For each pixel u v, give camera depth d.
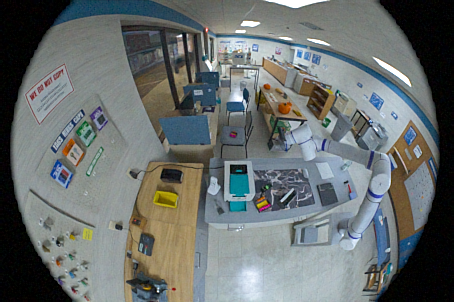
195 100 2.056
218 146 2.489
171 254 0.605
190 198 0.914
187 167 1.110
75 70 0.204
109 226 0.486
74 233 0.179
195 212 0.839
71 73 0.185
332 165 1.068
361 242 0.813
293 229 1.384
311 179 0.983
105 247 0.369
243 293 0.804
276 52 7.233
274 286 0.826
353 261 0.635
